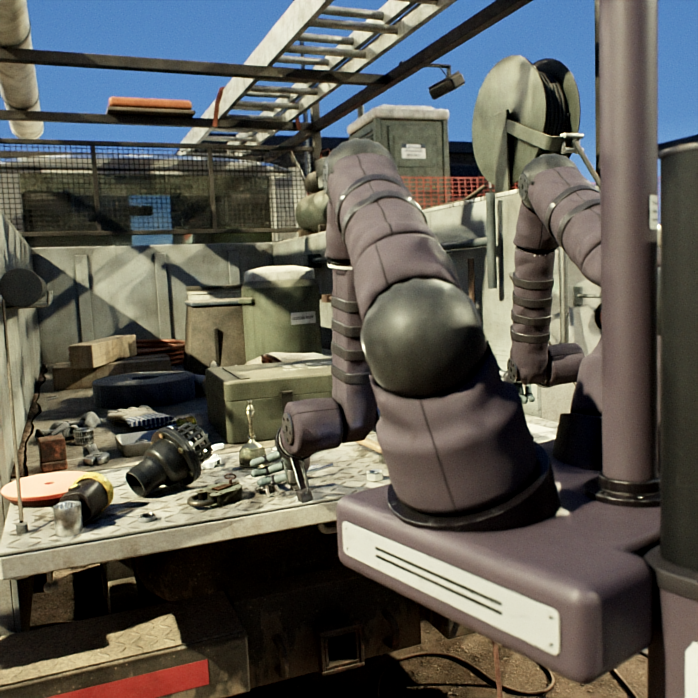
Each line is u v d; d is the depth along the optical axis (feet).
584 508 2.236
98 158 11.948
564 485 2.480
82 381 8.935
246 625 4.932
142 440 5.544
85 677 4.151
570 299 6.132
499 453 2.061
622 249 2.213
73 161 12.178
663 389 1.857
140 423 6.103
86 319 12.114
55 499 4.124
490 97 7.002
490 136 7.055
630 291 2.216
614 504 2.252
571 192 3.397
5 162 11.441
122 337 9.547
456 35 8.427
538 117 6.341
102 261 12.173
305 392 5.655
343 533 2.434
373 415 3.382
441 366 1.996
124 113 11.956
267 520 3.942
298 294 8.672
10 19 7.693
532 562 1.842
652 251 2.211
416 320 1.994
